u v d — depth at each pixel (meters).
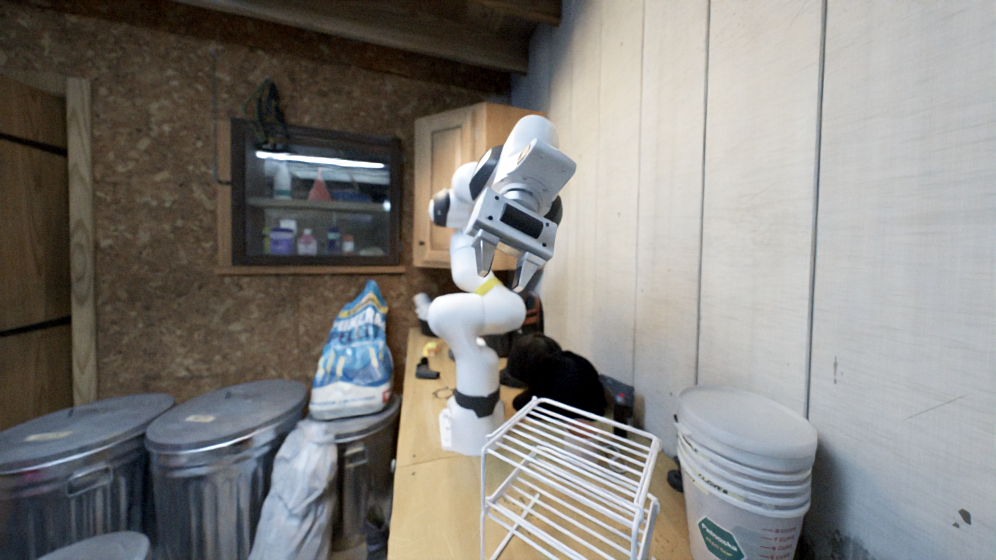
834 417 0.438
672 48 0.721
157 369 1.454
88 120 1.338
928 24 0.359
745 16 0.561
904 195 0.376
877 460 0.396
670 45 0.727
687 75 0.680
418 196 1.507
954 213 0.341
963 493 0.334
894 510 0.382
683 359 0.685
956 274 0.339
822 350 0.451
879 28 0.398
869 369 0.404
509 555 0.483
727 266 0.590
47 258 1.271
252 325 1.570
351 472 1.320
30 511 1.001
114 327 1.400
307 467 1.081
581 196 1.117
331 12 1.349
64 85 1.310
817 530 0.455
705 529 0.444
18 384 1.181
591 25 1.062
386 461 1.445
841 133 0.433
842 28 0.433
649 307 0.786
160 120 1.428
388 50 1.736
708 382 0.627
